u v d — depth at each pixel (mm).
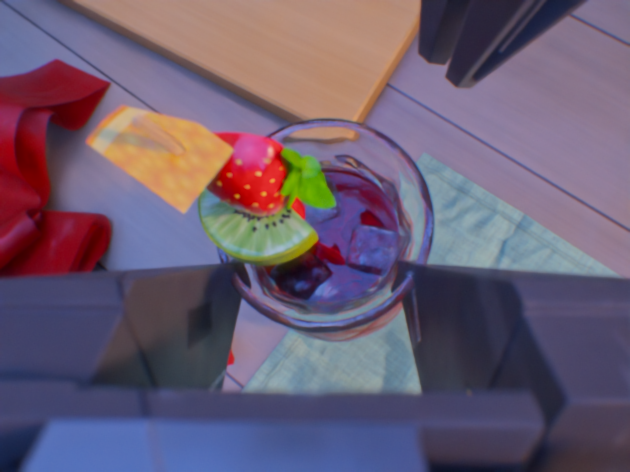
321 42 292
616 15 293
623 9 293
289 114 291
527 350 60
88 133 323
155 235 301
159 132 89
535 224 271
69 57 338
